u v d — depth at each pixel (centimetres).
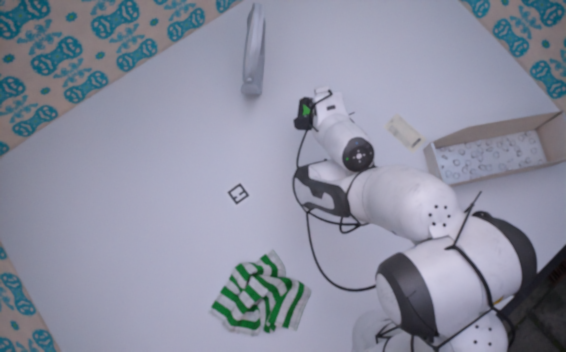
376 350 73.7
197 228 115.0
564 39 108.8
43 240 113.8
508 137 122.6
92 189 117.8
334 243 114.2
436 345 53.5
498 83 127.6
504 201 117.6
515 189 118.6
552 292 197.7
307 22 132.9
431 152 116.1
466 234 51.2
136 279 111.3
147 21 114.1
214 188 118.1
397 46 130.8
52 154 120.5
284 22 132.8
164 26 120.5
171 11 117.0
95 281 111.1
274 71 128.2
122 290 110.5
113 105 124.8
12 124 112.1
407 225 54.1
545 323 193.8
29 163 119.8
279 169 119.8
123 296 110.1
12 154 120.5
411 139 122.4
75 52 106.1
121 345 106.8
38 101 111.9
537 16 112.2
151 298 110.0
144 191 117.8
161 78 127.3
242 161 120.3
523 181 119.2
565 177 119.7
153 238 114.2
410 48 130.6
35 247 113.3
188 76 127.5
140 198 117.2
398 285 48.3
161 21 117.8
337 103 88.2
